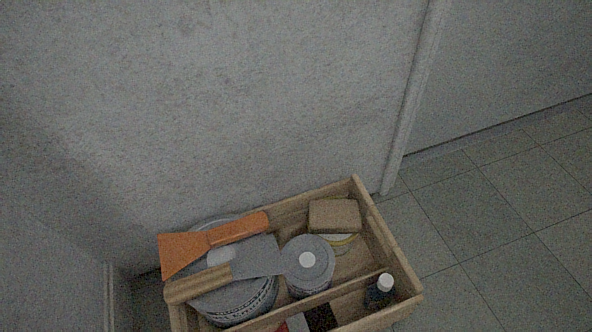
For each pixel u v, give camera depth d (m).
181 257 0.560
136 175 0.521
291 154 0.617
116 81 0.397
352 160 0.704
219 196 0.636
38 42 0.338
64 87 0.381
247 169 0.605
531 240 0.761
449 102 0.798
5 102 0.371
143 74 0.402
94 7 0.332
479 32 0.655
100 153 0.466
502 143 0.931
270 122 0.536
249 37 0.414
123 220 0.591
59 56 0.355
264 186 0.663
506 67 0.772
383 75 0.546
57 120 0.408
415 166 0.897
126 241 0.640
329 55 0.477
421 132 0.854
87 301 0.577
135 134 0.463
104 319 0.607
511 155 0.905
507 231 0.776
